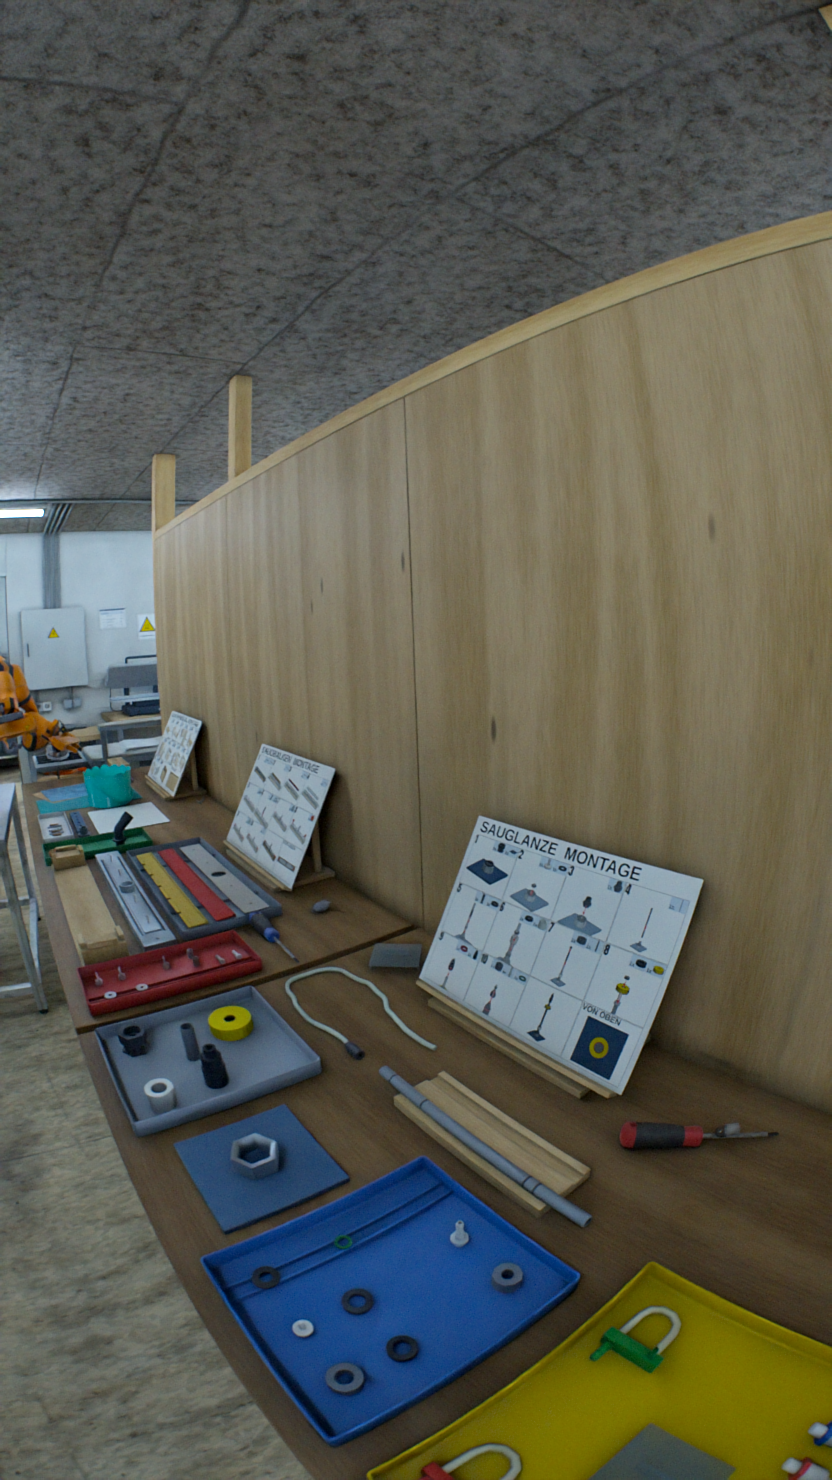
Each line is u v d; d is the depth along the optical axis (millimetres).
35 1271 822
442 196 967
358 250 1164
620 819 819
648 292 678
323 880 1457
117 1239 999
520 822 978
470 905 962
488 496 967
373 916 1259
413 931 1186
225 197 910
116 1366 622
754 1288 323
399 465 1145
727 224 957
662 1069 700
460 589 1043
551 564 880
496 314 1505
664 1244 412
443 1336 335
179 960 1047
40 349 1391
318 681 1473
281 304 1394
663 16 446
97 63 492
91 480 2915
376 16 497
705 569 684
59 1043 1793
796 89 517
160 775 2339
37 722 2489
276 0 448
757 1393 204
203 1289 377
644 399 716
